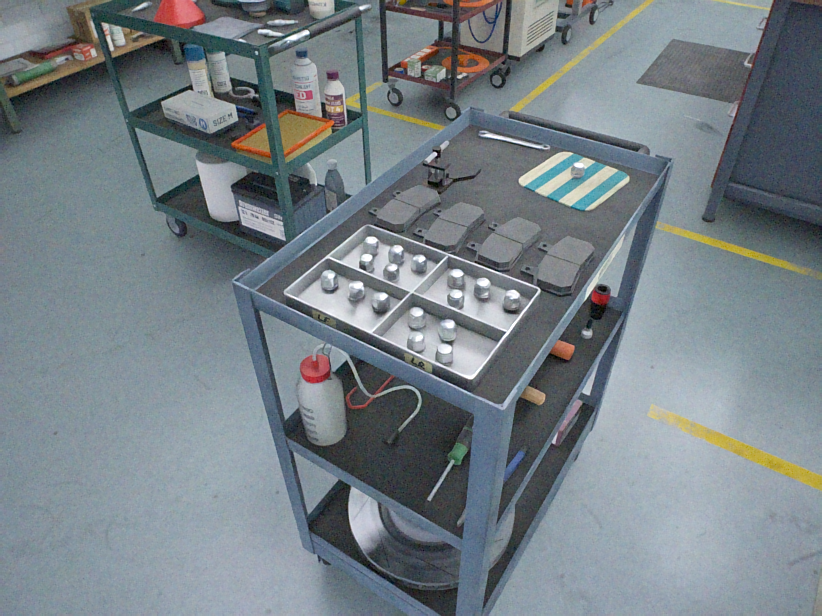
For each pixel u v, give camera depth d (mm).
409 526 1278
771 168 2290
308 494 1602
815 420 1752
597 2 4772
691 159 2893
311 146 1987
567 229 1012
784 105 2145
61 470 1661
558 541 1496
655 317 2085
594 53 3937
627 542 1491
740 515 1537
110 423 1779
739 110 2199
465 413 1162
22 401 1843
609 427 1748
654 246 2384
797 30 1996
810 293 2167
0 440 1736
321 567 1456
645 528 1517
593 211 1051
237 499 1593
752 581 1411
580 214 1044
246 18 1874
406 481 1055
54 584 1426
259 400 1839
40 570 1451
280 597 1404
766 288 2190
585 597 1394
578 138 1191
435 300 879
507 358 799
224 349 1999
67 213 2616
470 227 1002
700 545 1481
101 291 2225
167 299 2187
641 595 1394
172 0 1784
